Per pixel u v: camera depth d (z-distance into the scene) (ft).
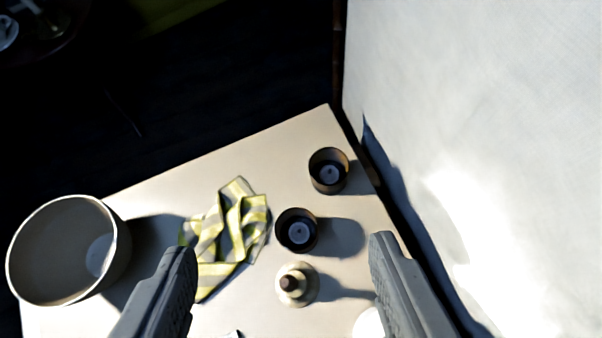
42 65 5.678
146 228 2.141
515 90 0.981
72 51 4.088
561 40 0.785
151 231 2.132
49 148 5.083
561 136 0.914
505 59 0.963
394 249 0.482
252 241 2.035
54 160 5.003
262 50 5.480
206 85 5.305
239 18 5.758
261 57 5.437
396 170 2.321
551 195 1.025
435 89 1.437
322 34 5.516
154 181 2.255
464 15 1.100
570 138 0.889
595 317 0.999
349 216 2.082
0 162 5.053
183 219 2.146
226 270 1.958
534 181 1.080
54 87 5.493
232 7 5.860
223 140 4.933
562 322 1.163
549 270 1.128
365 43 2.041
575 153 0.892
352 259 1.989
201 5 5.701
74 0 3.579
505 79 0.995
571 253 1.006
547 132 0.952
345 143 2.261
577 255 0.984
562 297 1.108
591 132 0.825
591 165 0.856
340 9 2.337
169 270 0.460
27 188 4.867
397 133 2.099
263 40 5.553
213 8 5.882
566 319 1.135
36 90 5.495
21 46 3.394
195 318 1.930
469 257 1.717
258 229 2.063
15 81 5.593
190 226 2.033
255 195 2.163
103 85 4.526
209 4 5.763
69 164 4.962
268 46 5.501
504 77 0.996
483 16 1.004
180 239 2.009
